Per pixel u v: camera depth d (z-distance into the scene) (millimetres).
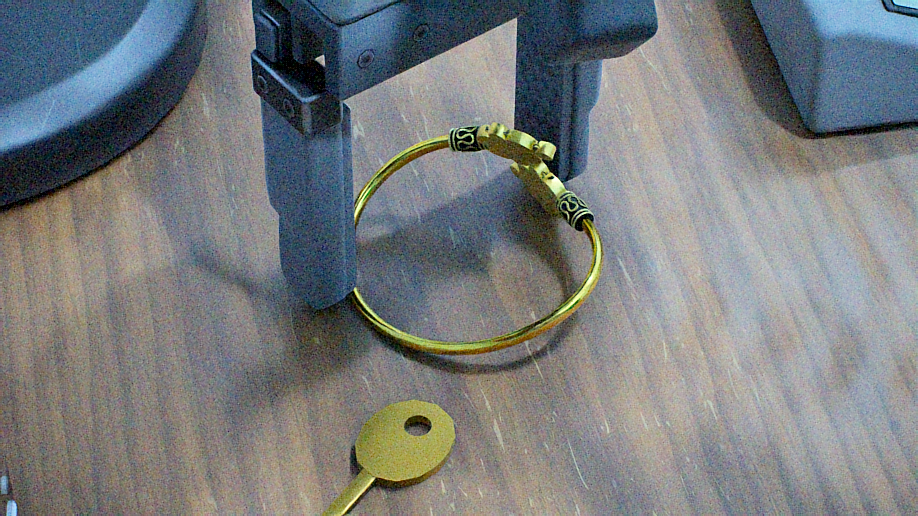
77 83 582
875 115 595
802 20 588
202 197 585
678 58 625
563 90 557
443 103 612
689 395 535
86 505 512
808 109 593
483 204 583
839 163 593
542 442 525
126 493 515
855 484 515
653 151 597
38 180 580
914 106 596
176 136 603
